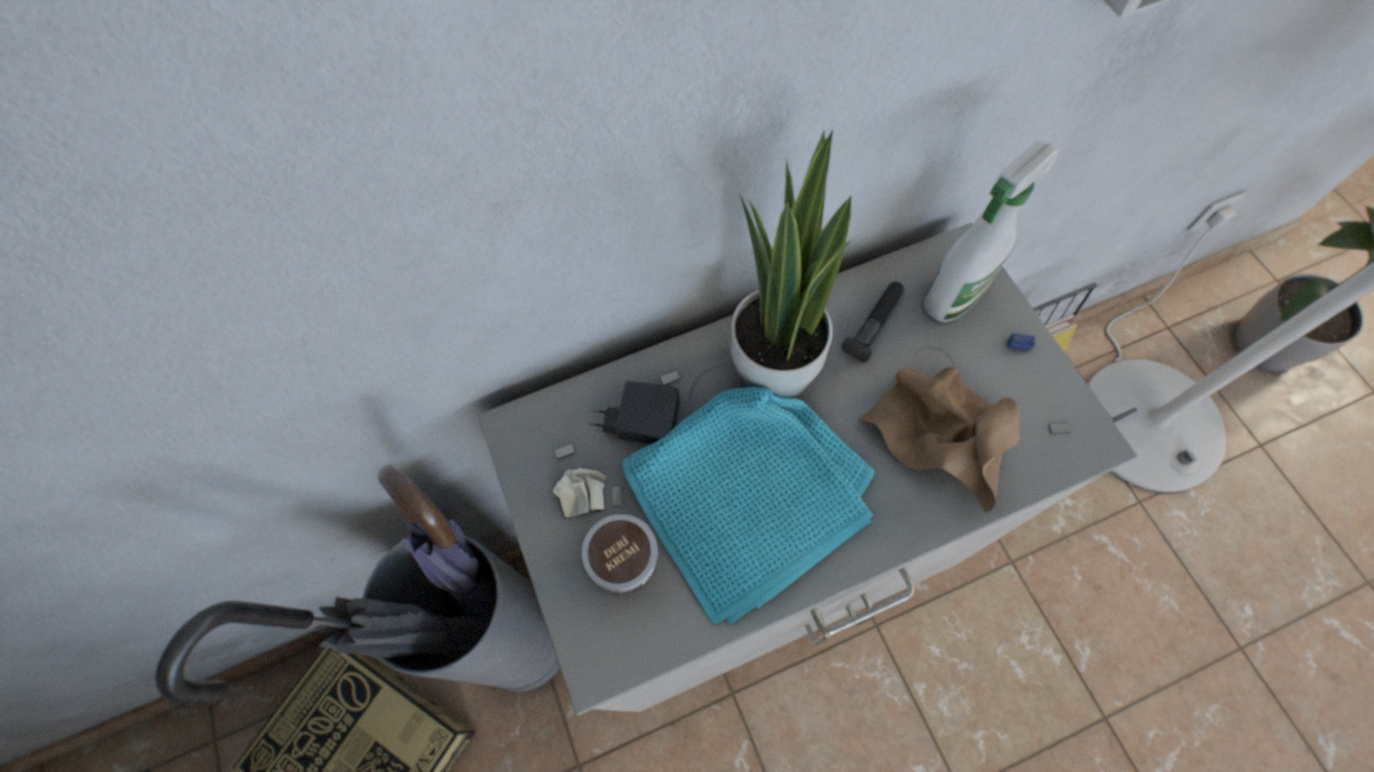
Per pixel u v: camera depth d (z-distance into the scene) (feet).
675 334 3.360
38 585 2.980
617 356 3.315
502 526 4.647
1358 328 5.313
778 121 2.376
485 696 4.959
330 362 2.508
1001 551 5.267
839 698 4.904
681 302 3.130
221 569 3.539
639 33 1.866
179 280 1.946
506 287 2.547
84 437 2.326
